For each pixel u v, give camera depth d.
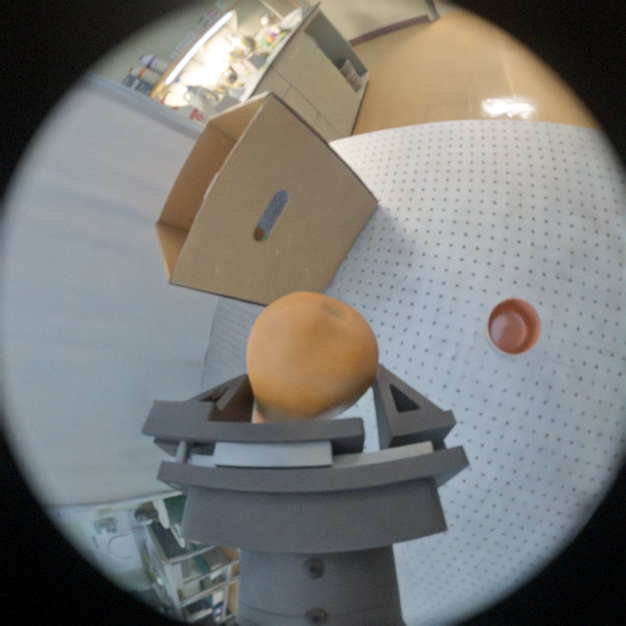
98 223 0.484
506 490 0.254
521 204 0.305
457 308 0.369
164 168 0.590
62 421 0.455
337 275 0.537
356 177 0.420
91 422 0.542
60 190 0.358
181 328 0.780
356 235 0.508
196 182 0.512
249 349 0.103
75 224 0.427
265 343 0.094
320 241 0.453
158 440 0.077
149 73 0.691
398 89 1.329
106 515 1.022
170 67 0.717
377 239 0.485
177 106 0.755
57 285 0.419
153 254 0.644
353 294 0.504
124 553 1.075
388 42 1.455
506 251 0.322
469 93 0.974
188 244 0.296
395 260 0.454
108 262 0.538
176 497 1.206
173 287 0.723
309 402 0.091
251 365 0.100
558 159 0.250
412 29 1.277
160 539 1.112
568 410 0.224
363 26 1.464
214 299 0.855
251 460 0.066
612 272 0.195
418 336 0.406
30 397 0.364
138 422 0.687
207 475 0.059
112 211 0.506
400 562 0.319
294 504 0.055
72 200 0.400
